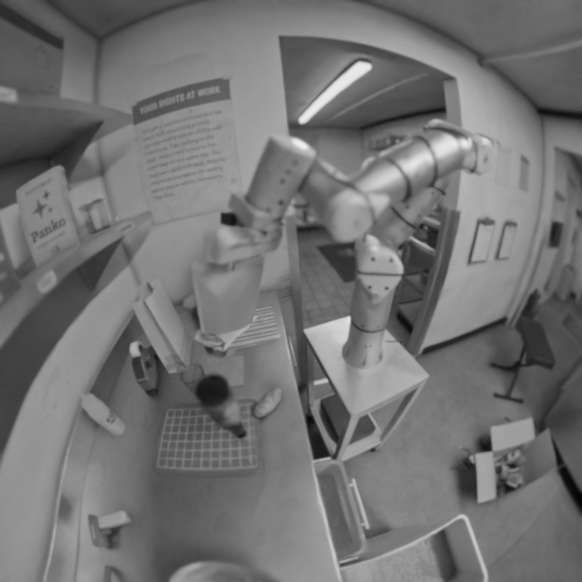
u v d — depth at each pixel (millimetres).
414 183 329
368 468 992
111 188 674
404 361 695
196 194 777
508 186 899
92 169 555
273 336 781
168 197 758
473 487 658
